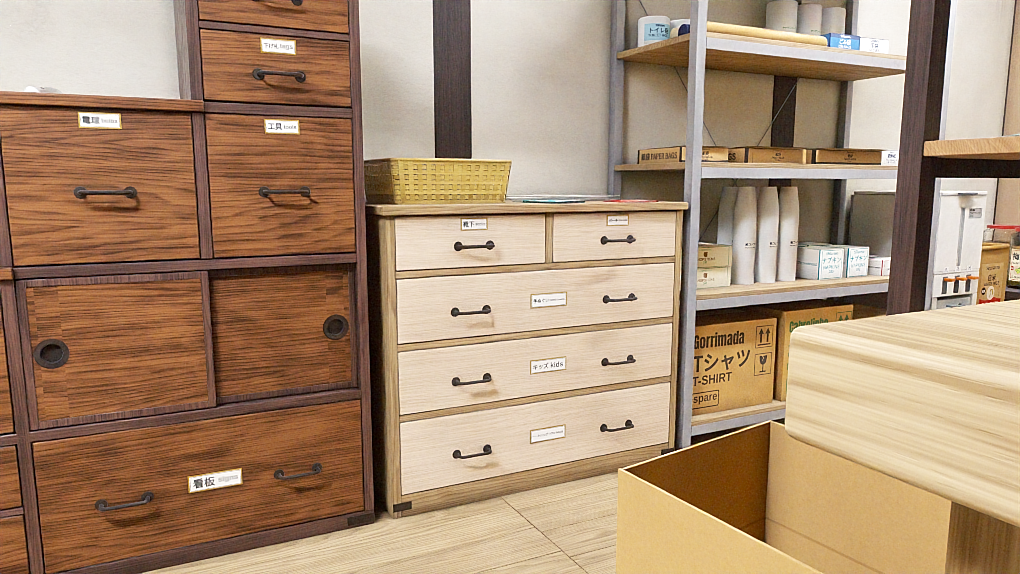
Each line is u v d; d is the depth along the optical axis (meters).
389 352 1.820
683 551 0.695
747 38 2.219
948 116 3.399
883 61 2.499
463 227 1.863
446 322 1.879
